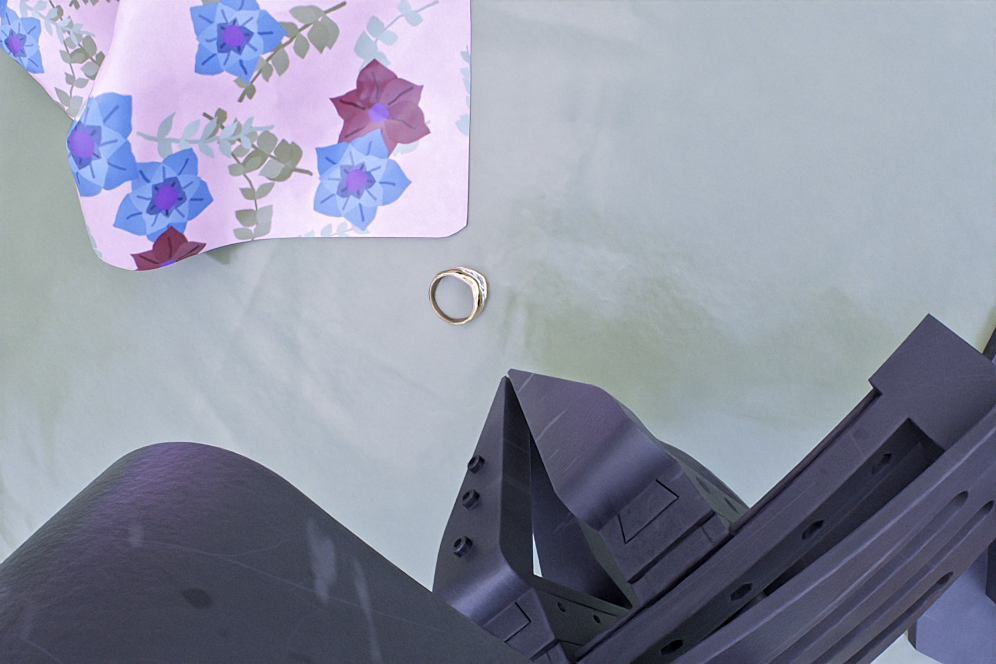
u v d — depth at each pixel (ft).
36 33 0.694
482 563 0.394
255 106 0.680
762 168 0.728
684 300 0.764
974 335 0.730
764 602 0.238
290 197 0.773
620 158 0.744
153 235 0.686
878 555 0.239
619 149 0.742
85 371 0.860
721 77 0.715
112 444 0.875
